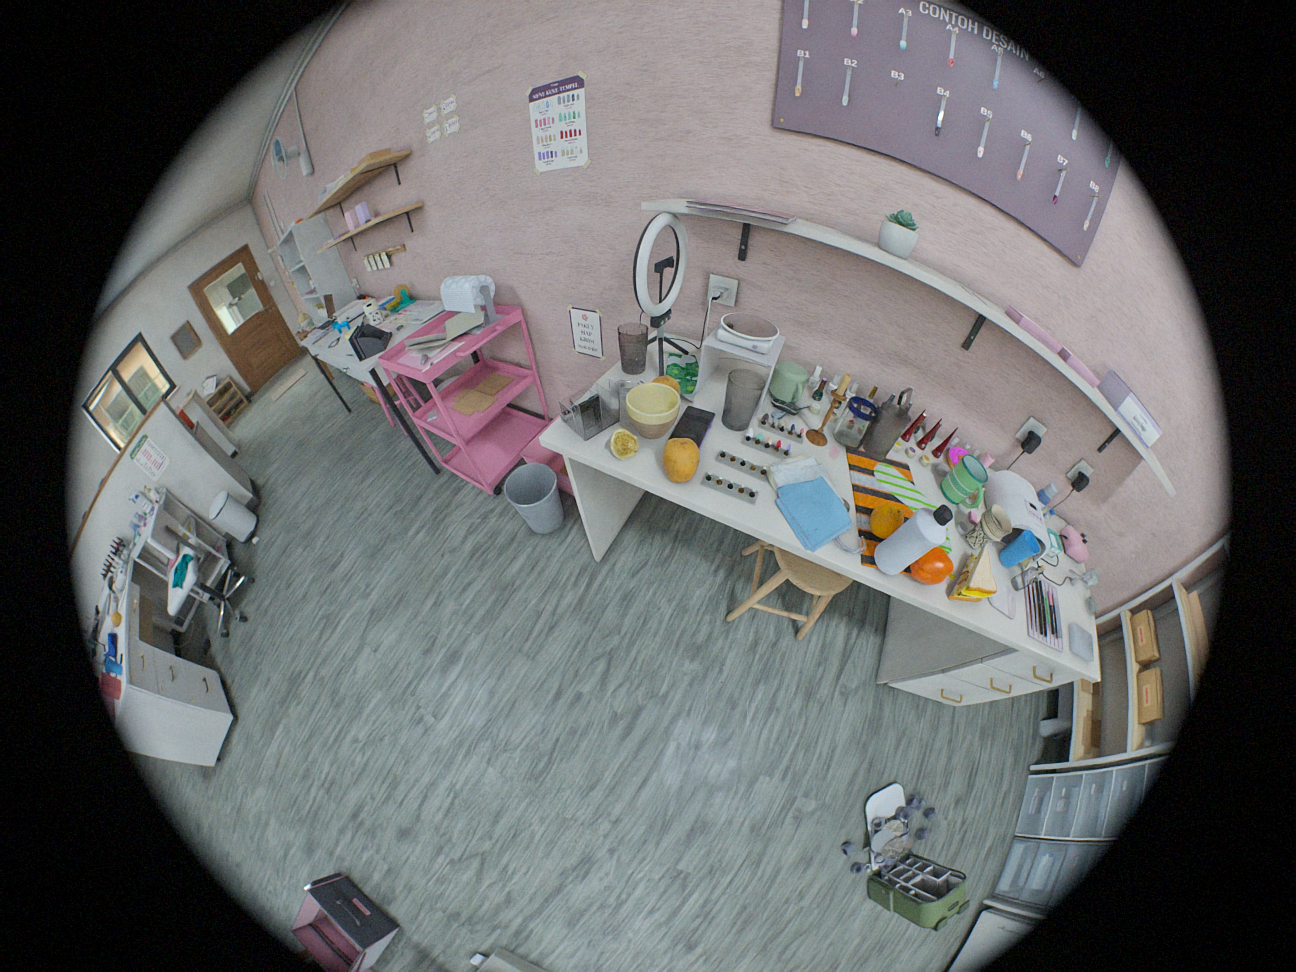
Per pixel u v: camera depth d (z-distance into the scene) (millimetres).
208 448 963
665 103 428
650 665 1094
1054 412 449
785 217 416
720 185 571
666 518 1466
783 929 416
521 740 904
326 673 912
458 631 1126
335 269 1396
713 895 555
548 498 1217
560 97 457
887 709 927
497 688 1010
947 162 261
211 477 980
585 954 371
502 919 434
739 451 684
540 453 1546
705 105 407
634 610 1218
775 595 1251
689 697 1023
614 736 937
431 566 1286
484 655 1080
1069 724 478
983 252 358
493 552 1345
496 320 1115
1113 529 411
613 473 664
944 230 385
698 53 292
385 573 1244
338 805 565
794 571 846
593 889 571
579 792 807
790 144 419
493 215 859
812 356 824
